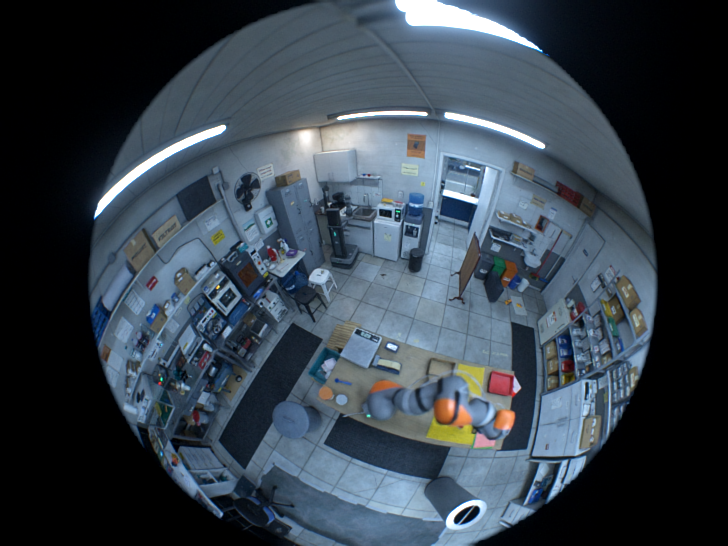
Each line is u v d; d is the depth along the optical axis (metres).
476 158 1.867
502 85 0.229
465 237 4.112
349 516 0.534
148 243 0.567
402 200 2.982
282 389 1.784
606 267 0.783
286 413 1.168
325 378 1.719
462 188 7.577
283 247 2.658
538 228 2.001
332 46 0.153
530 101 0.227
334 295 2.916
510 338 2.125
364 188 3.088
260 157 1.673
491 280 2.674
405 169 2.520
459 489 0.565
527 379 1.579
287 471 0.951
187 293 1.140
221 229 1.577
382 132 2.151
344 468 1.097
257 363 2.007
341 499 0.746
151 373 0.569
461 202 4.161
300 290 2.422
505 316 2.424
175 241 0.985
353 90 0.639
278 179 2.005
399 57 0.238
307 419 1.165
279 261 2.481
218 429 1.095
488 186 2.398
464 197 3.814
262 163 1.756
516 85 0.174
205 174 1.060
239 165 1.442
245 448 1.034
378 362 1.206
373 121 2.037
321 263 3.457
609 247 0.700
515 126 0.722
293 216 2.334
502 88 0.254
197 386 0.963
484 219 2.592
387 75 0.417
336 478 0.983
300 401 1.700
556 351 1.470
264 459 1.001
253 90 0.292
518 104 0.323
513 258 2.667
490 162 1.795
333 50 0.178
